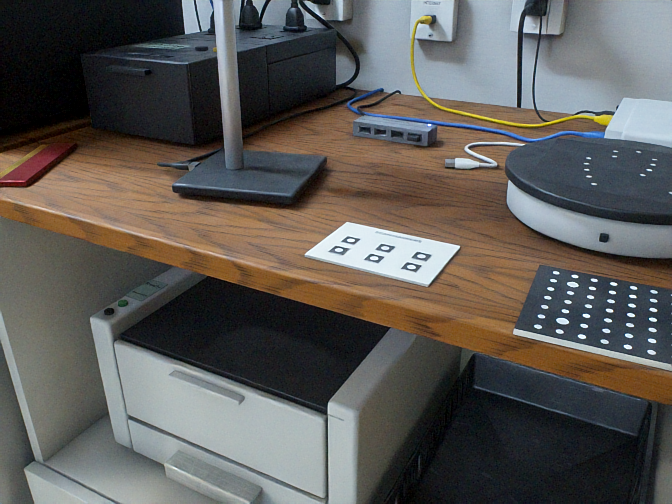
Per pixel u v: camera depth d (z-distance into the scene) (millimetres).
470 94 1000
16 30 751
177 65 690
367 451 669
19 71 766
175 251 505
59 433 858
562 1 852
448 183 629
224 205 576
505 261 476
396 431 749
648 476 821
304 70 900
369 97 976
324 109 906
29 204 579
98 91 763
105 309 778
